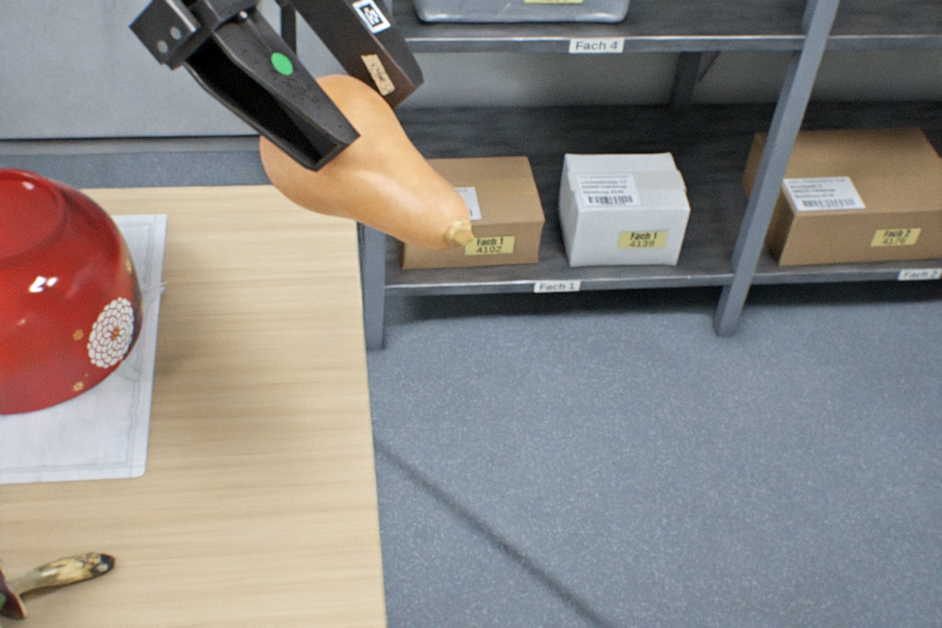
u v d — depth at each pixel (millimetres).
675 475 1841
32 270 699
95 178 2230
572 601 1676
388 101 601
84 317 714
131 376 753
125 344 757
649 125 2222
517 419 1897
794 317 2097
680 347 2029
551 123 2206
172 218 862
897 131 2072
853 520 1804
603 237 1899
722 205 2076
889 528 1798
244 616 647
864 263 1996
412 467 1818
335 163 556
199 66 524
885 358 2043
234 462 717
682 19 1656
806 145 2027
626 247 1917
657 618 1666
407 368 1956
